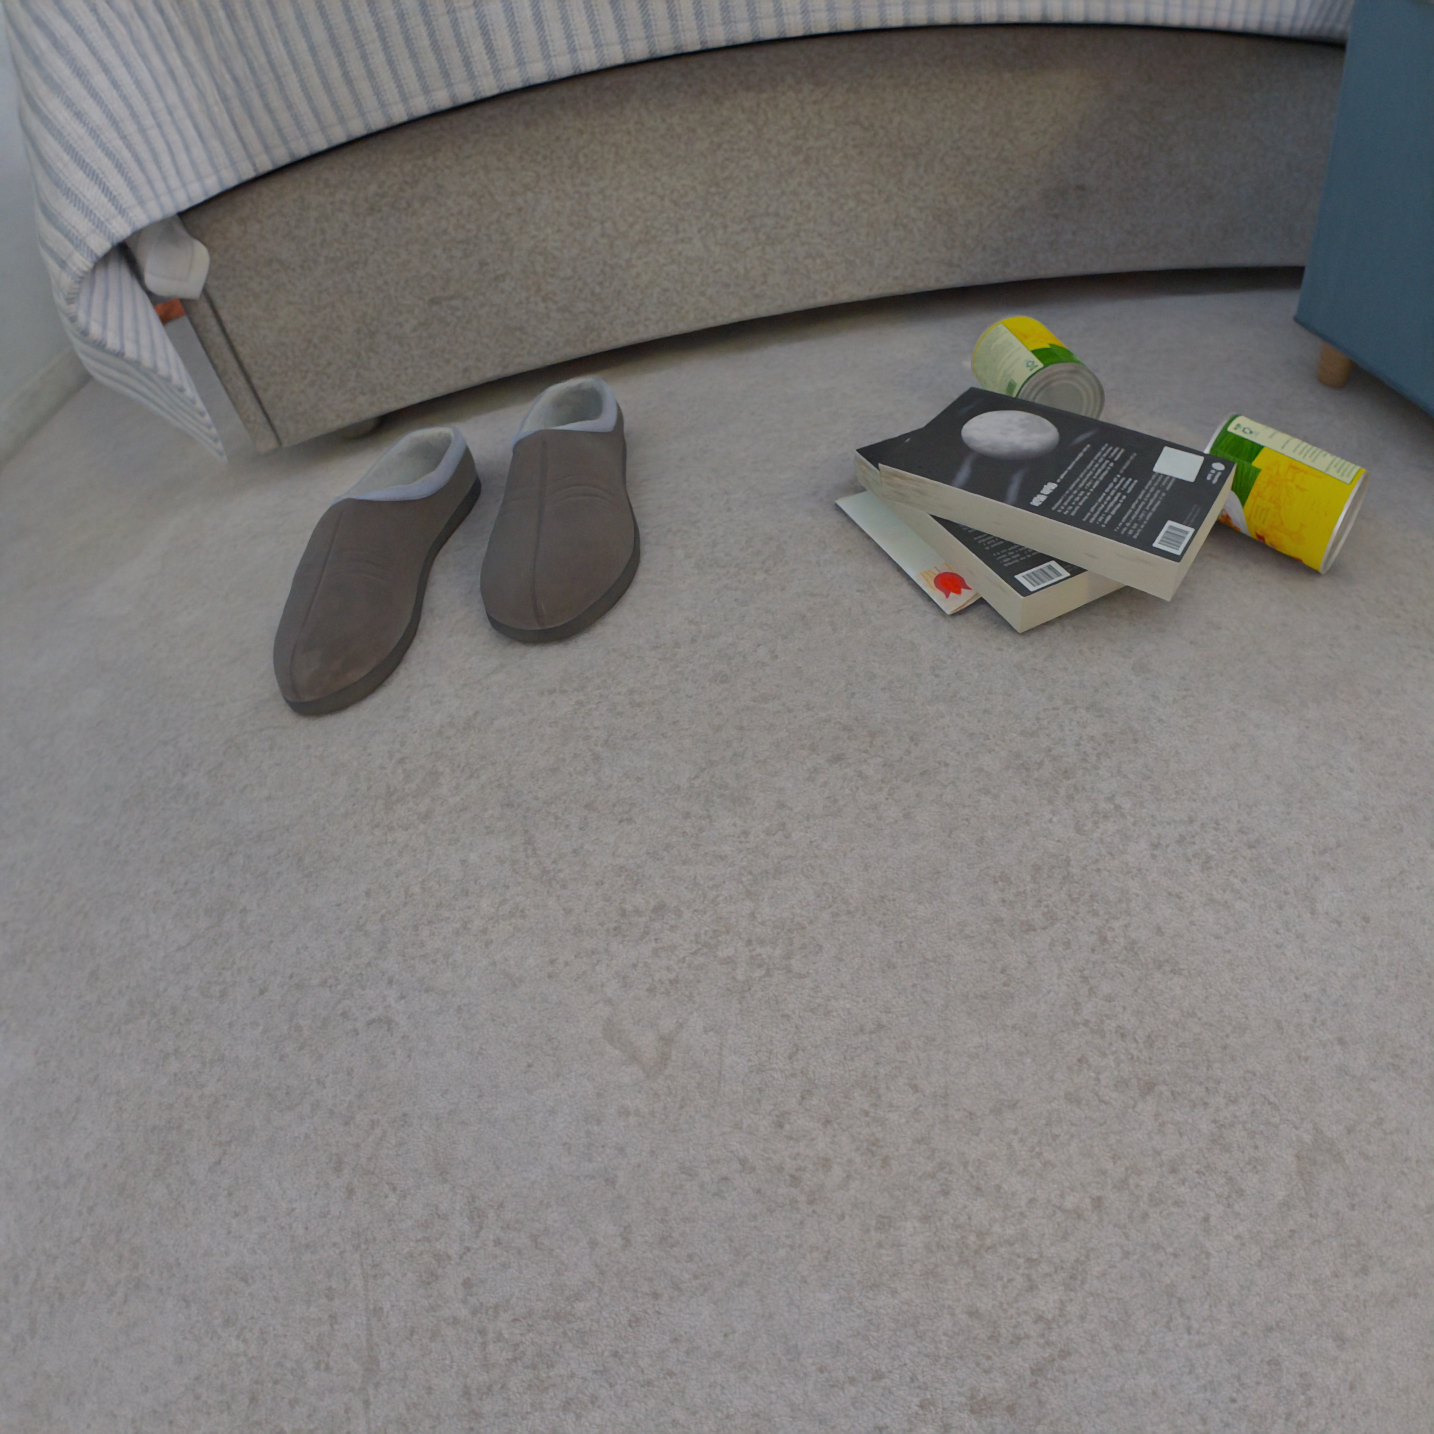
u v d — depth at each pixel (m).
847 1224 0.276
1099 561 0.430
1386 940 0.305
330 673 0.486
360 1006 0.364
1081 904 0.348
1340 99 0.448
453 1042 0.347
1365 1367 0.200
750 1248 0.275
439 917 0.392
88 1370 0.246
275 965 0.384
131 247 0.498
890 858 0.380
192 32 0.410
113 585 0.705
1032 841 0.373
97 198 0.398
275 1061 0.348
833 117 0.594
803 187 0.640
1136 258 0.725
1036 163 0.641
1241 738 0.391
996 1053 0.311
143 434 1.024
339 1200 0.301
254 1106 0.333
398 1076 0.338
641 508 0.606
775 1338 0.252
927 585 0.492
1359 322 0.531
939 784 0.403
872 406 0.665
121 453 0.992
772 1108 0.311
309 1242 0.288
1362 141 0.447
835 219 0.667
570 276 0.668
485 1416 0.239
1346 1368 0.202
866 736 0.430
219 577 0.661
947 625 0.476
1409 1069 0.266
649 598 0.531
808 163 0.623
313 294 0.622
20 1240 0.287
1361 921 0.313
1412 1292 0.211
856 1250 0.269
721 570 0.540
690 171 0.614
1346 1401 0.194
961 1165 0.284
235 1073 0.345
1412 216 0.434
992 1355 0.236
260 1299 0.271
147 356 0.521
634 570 0.544
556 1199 0.296
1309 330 0.590
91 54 0.367
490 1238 0.287
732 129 0.591
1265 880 0.337
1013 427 0.502
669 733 0.451
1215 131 0.619
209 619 0.617
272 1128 0.325
